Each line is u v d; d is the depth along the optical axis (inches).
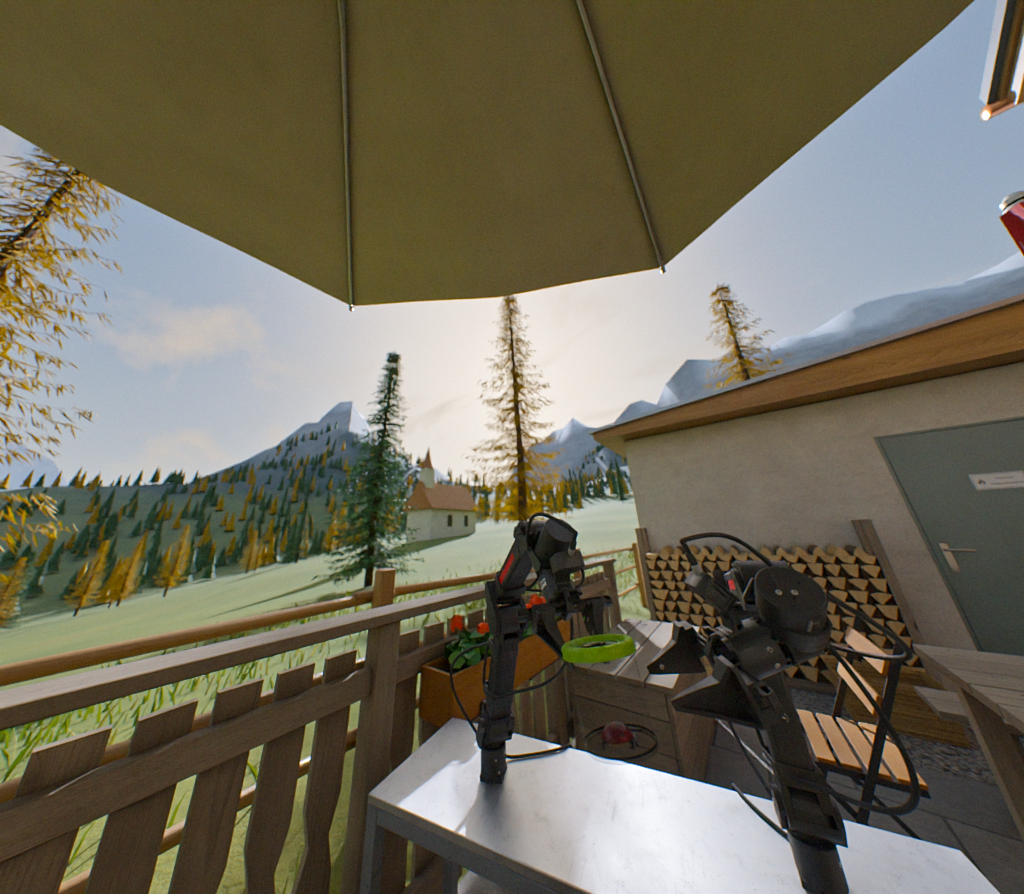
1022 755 47.84
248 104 28.52
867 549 98.09
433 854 39.93
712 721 76.01
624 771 27.58
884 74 24.18
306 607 55.51
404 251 41.51
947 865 19.21
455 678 39.01
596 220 38.43
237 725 27.79
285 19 25.36
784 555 102.48
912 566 94.41
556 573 19.58
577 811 23.80
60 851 20.91
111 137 27.57
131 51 24.39
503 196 35.82
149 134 28.13
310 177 34.17
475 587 56.96
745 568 17.52
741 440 129.02
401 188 35.73
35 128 26.04
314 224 38.01
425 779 27.45
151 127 27.83
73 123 26.43
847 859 19.75
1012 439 89.52
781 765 19.47
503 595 28.13
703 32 25.15
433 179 34.79
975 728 45.03
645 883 18.80
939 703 54.72
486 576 93.55
